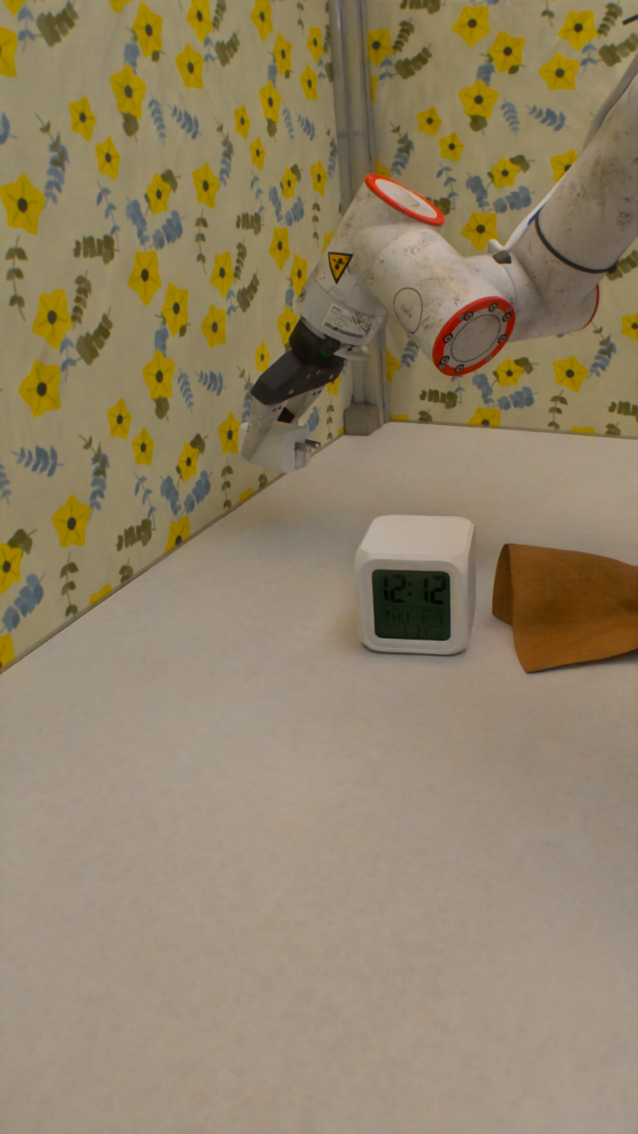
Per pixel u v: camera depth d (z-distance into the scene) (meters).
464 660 0.681
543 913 0.437
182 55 0.813
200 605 0.797
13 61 0.622
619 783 0.529
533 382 1.206
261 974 0.413
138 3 0.741
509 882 0.461
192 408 0.918
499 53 1.047
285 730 0.610
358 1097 0.346
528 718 0.603
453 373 0.729
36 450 0.715
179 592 0.825
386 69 1.113
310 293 0.791
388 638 0.694
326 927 0.441
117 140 0.749
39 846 0.507
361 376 1.268
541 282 0.719
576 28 0.996
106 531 0.812
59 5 0.654
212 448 0.962
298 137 1.047
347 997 0.397
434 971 0.409
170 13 0.785
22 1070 0.362
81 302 0.740
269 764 0.575
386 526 0.714
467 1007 0.387
